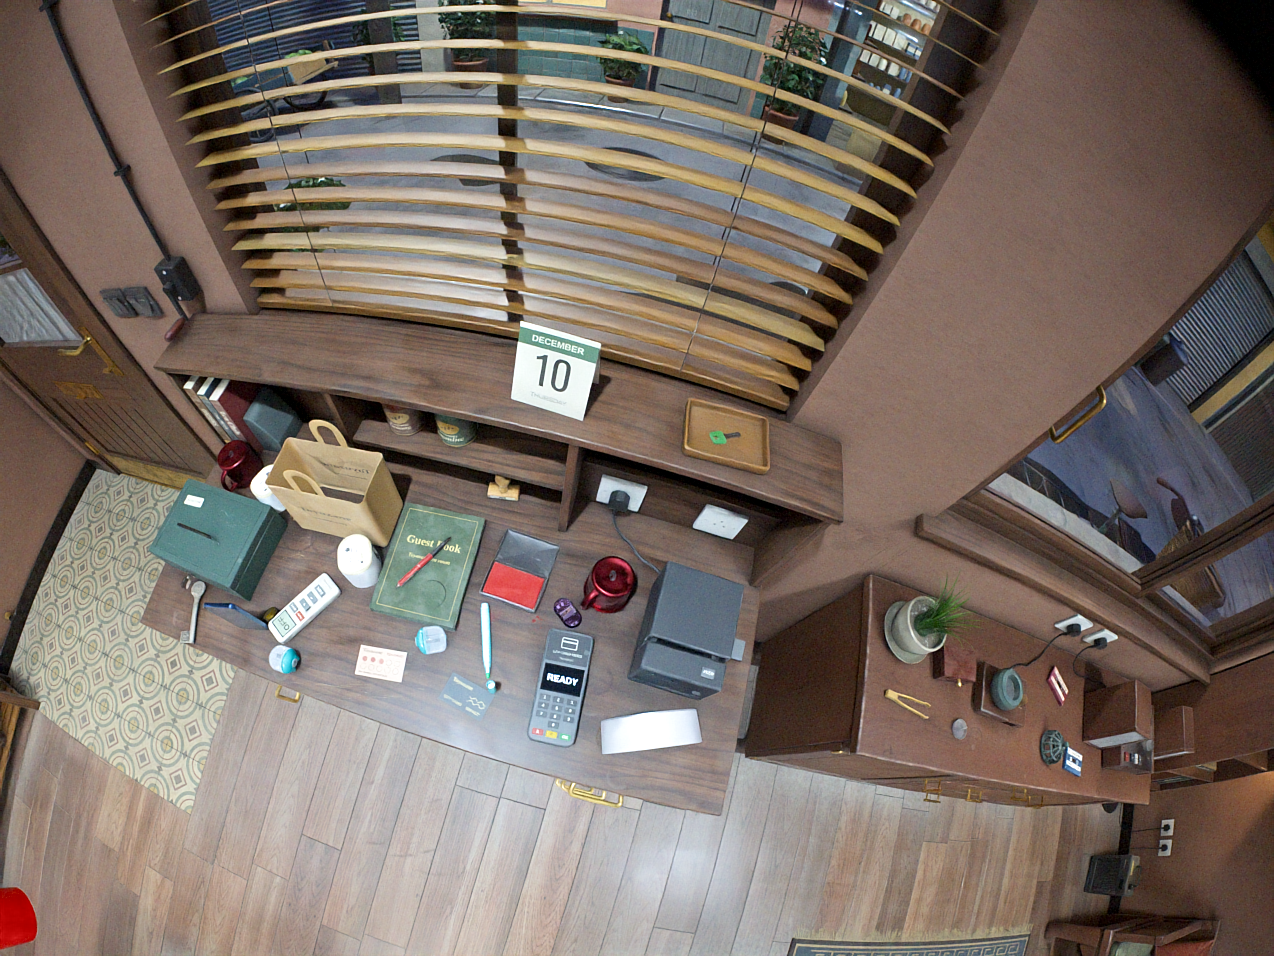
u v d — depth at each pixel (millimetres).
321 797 1533
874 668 956
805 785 1585
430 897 1442
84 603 1714
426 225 596
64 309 810
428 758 1595
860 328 520
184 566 854
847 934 1390
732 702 890
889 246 432
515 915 1433
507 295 726
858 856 1493
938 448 639
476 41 345
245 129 443
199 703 1612
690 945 1401
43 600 1707
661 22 288
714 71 330
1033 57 125
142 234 598
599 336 749
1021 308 372
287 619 896
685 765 851
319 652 897
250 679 1653
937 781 1141
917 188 356
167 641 1682
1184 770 787
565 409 695
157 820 1452
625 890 1468
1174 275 187
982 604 975
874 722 917
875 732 910
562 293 670
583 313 715
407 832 1511
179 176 487
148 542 1818
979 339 443
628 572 883
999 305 388
